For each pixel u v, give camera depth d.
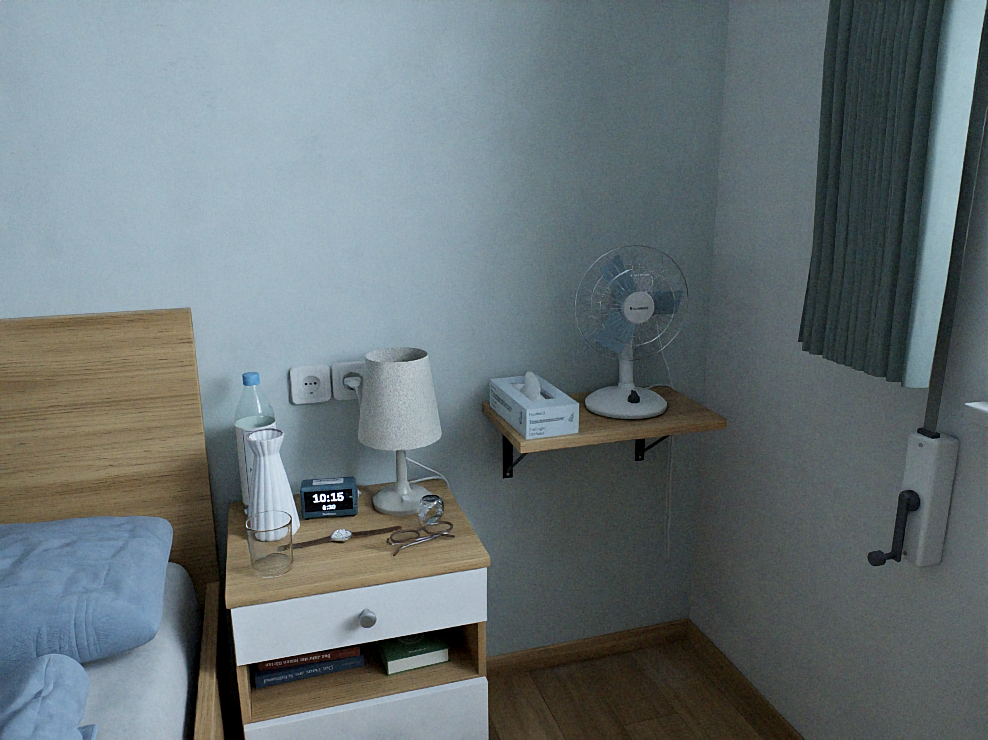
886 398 1.390
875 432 1.422
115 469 1.556
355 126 1.567
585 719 1.839
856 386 1.458
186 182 1.504
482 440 1.822
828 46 1.253
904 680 1.406
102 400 1.517
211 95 1.479
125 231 1.495
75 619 1.199
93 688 1.202
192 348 1.541
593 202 1.753
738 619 1.903
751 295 1.742
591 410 1.715
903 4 1.107
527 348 1.796
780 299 1.647
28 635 1.177
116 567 1.312
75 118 1.425
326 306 1.640
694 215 1.834
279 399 1.661
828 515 1.562
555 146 1.696
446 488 1.733
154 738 1.123
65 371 1.485
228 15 1.454
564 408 1.578
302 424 1.689
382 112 1.576
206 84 1.472
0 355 1.446
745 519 1.839
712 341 1.908
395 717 1.473
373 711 1.456
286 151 1.542
